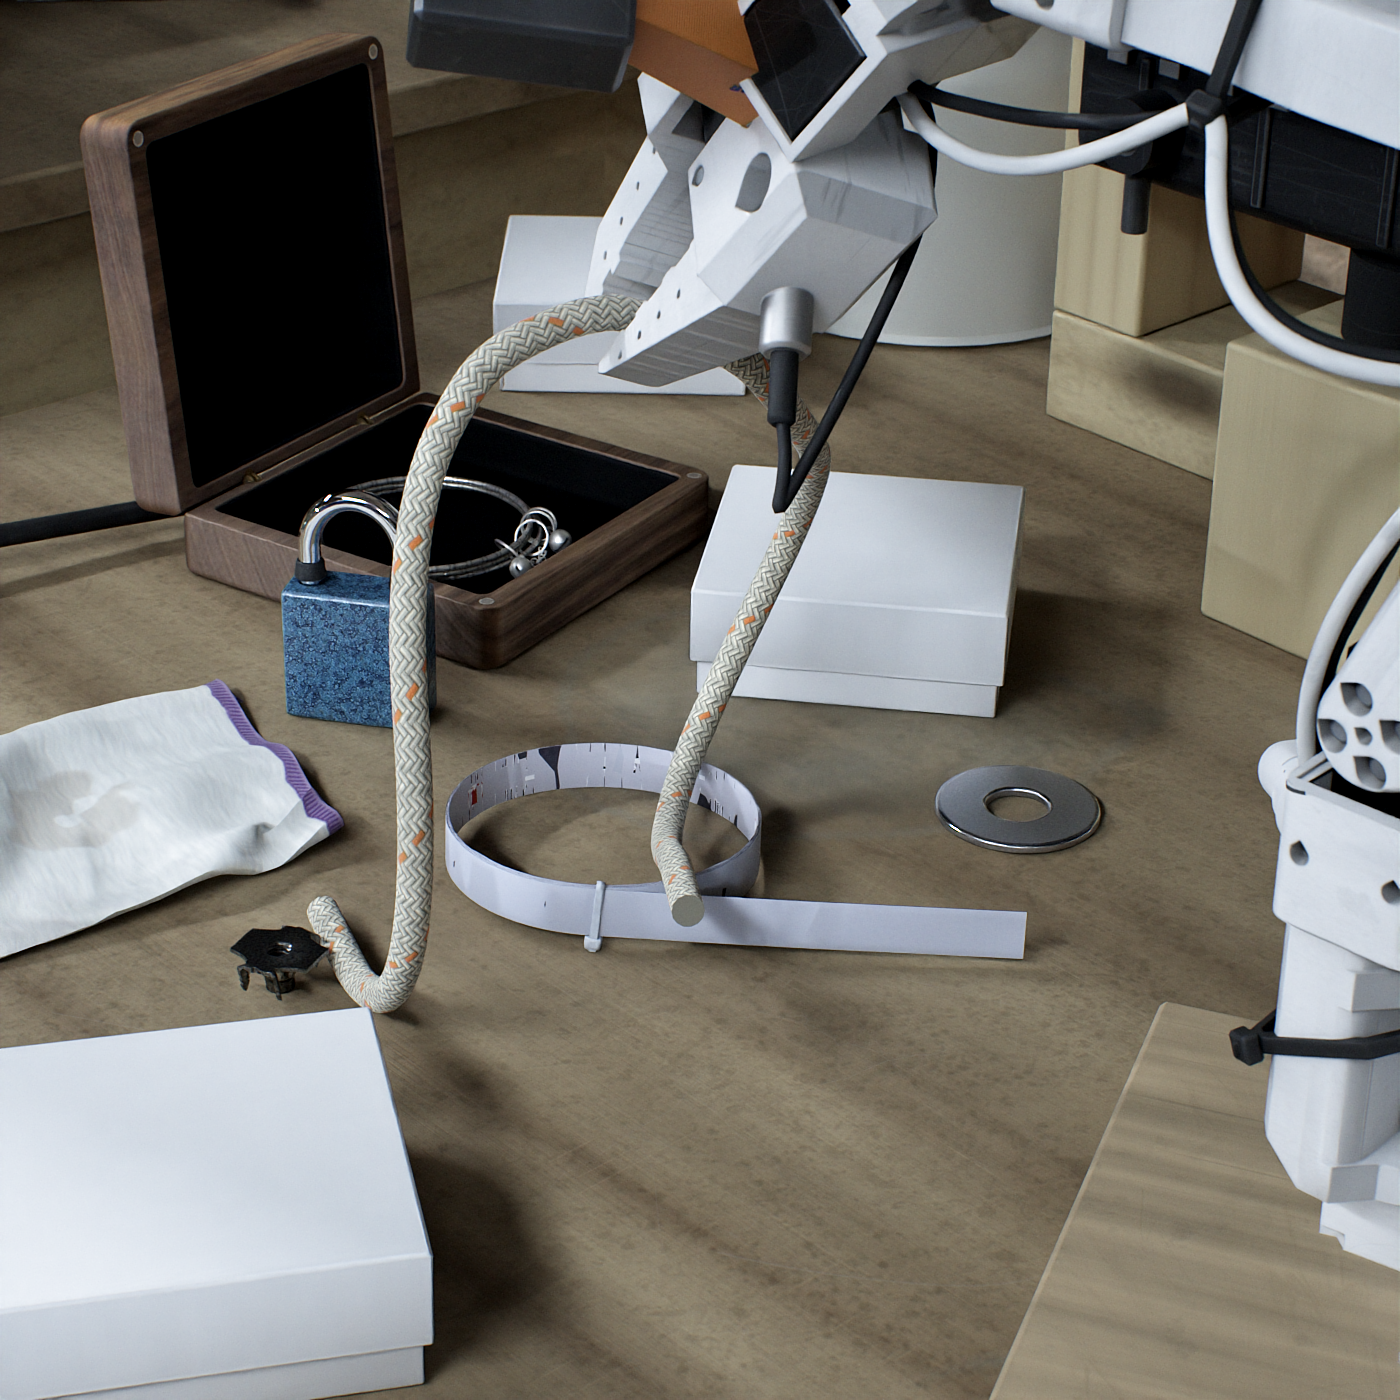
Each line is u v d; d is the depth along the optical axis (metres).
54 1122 0.663
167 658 0.925
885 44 0.604
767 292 0.657
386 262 1.031
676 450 1.066
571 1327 0.659
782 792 0.860
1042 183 1.138
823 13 0.611
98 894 0.802
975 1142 0.719
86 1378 0.620
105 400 1.096
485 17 0.596
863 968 0.783
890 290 0.658
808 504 0.824
